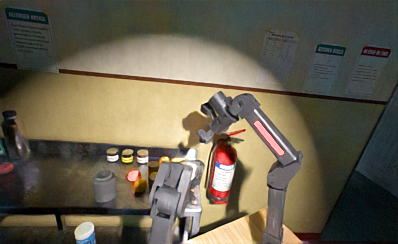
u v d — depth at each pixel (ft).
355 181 8.752
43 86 3.233
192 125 3.746
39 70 3.112
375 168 8.287
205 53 3.246
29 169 3.075
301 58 3.410
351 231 5.924
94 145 3.637
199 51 3.226
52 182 2.847
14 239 4.015
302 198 4.776
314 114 3.874
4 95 3.239
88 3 2.829
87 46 3.051
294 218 5.040
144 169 3.433
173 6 2.935
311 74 3.523
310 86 3.609
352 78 3.616
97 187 2.495
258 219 2.672
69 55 3.080
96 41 3.034
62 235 4.196
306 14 3.134
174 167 1.471
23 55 3.012
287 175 1.624
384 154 7.973
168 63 3.260
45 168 3.140
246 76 3.457
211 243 2.243
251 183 4.443
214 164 3.685
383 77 3.682
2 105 3.300
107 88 3.335
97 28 2.965
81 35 2.984
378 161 8.185
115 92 3.374
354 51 3.439
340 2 3.107
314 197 4.798
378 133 8.261
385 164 7.911
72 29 2.942
